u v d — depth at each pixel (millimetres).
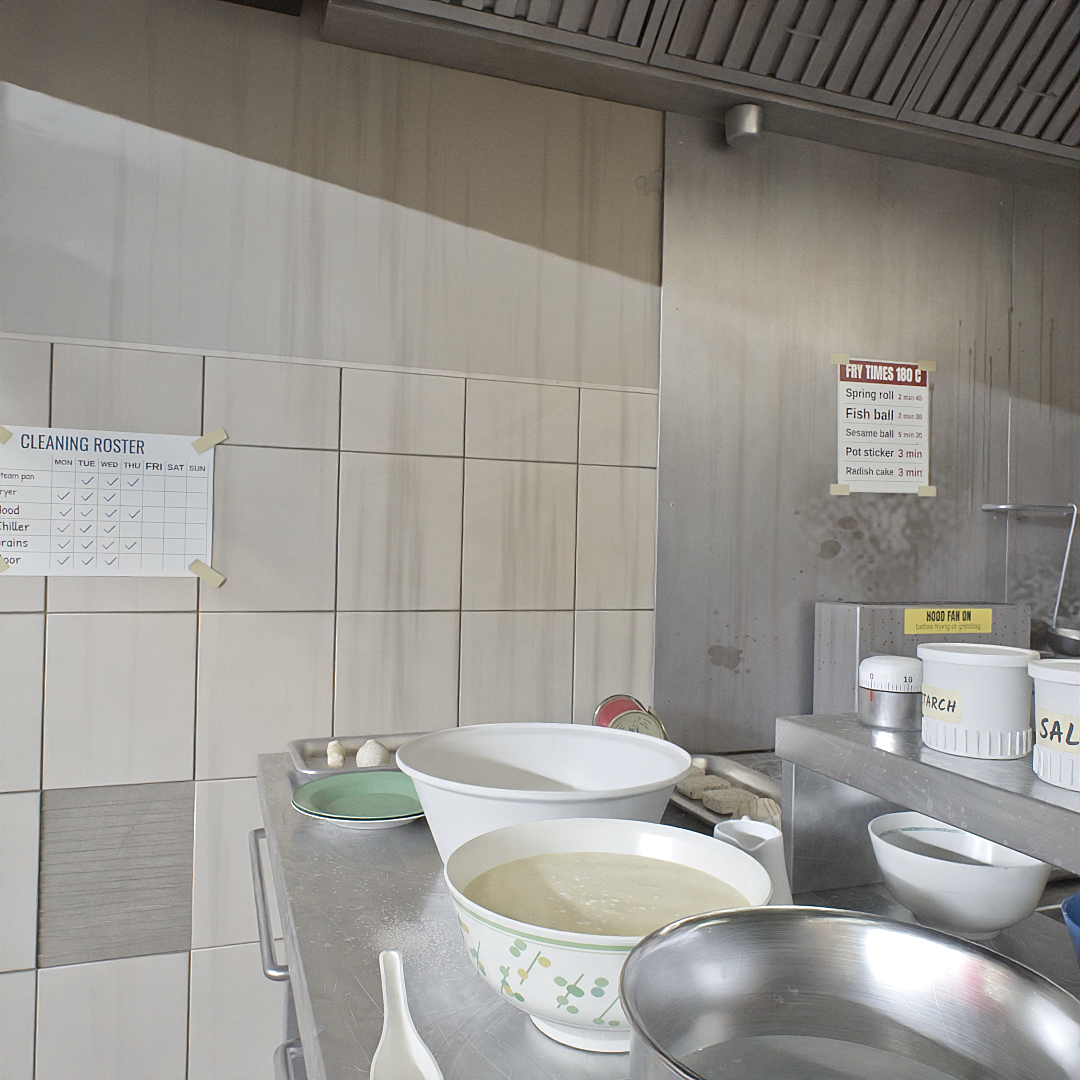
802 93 1563
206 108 1349
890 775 720
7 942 1265
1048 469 1908
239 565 1368
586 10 1404
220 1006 1361
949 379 1817
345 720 1422
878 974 496
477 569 1494
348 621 1423
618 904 627
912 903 762
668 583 1603
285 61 1387
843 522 1730
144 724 1324
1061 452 1920
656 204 1604
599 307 1567
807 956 507
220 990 1361
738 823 779
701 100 1560
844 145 1721
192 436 1343
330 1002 634
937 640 1625
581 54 1437
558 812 788
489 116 1498
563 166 1543
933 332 1802
